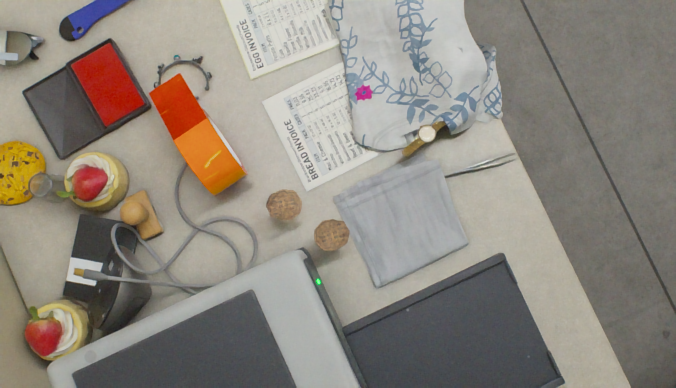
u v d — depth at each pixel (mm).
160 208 954
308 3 978
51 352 884
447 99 919
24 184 944
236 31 974
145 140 962
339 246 896
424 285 945
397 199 951
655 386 1816
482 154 962
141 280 874
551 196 1860
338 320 899
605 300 1836
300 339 741
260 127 964
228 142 962
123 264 870
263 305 744
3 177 945
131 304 876
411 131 941
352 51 957
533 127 1876
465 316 872
